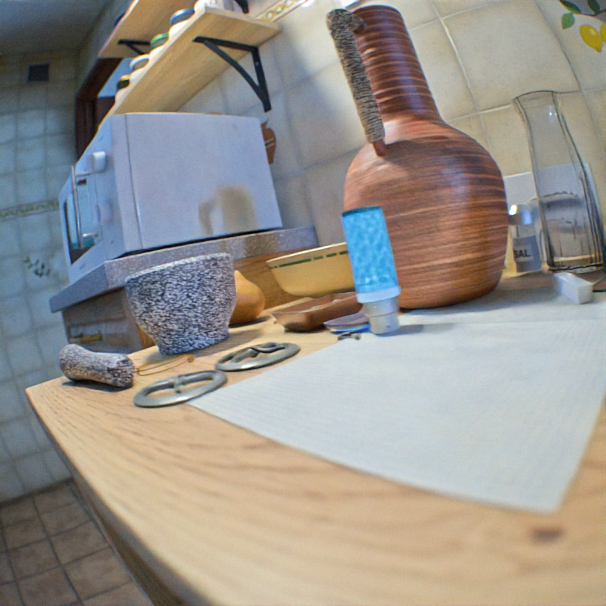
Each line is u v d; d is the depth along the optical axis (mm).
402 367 213
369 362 238
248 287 538
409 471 110
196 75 883
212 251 648
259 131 820
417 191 310
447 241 316
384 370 216
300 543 88
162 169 649
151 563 101
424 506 92
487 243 320
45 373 1685
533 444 101
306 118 780
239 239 690
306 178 820
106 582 864
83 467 151
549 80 440
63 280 1807
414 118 337
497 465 98
